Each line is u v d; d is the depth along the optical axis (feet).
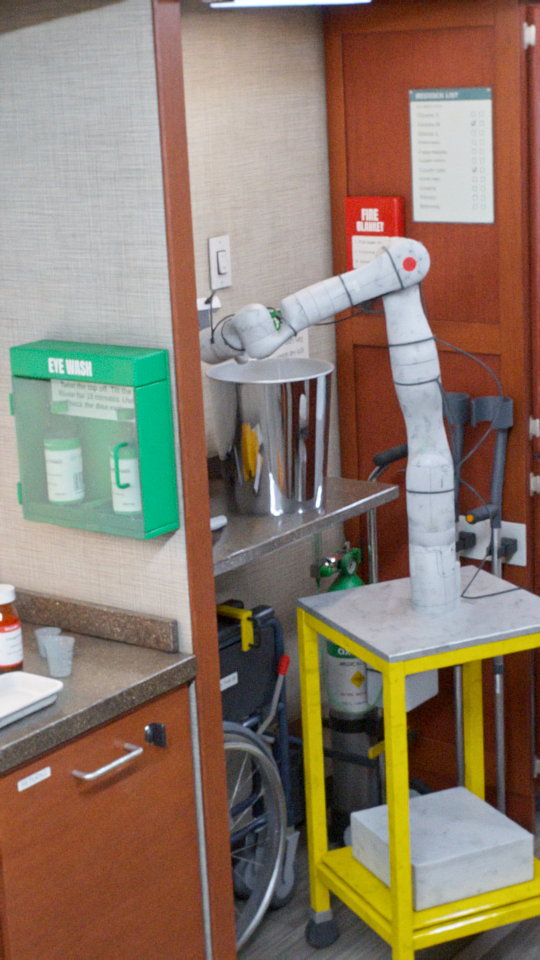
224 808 10.305
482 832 11.876
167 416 9.586
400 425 13.977
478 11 12.705
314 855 12.357
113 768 9.345
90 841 9.455
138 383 9.362
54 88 9.621
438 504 11.318
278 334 10.937
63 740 9.105
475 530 13.718
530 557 13.561
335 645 13.675
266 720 12.678
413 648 10.892
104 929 9.631
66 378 9.656
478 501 13.690
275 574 13.857
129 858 9.738
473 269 13.243
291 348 13.667
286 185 13.414
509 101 12.718
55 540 10.435
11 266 10.137
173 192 9.331
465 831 11.905
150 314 9.569
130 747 9.569
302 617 11.928
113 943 9.707
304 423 11.725
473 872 11.650
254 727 13.117
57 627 10.502
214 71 12.576
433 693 13.615
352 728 13.793
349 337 14.059
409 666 10.863
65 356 9.622
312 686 12.060
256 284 13.248
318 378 11.711
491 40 12.718
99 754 9.436
